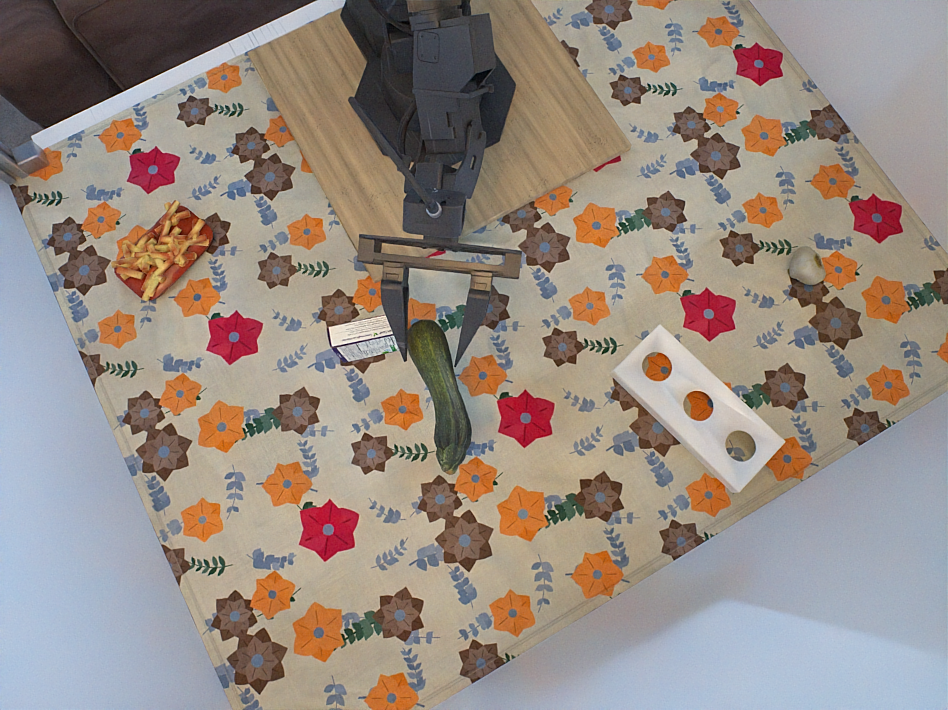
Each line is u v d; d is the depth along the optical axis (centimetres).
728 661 42.1
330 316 83.3
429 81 57.9
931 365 81.3
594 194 87.0
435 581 75.7
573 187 87.3
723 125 89.3
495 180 86.2
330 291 84.1
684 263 84.7
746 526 72.5
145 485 78.5
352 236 84.5
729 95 90.4
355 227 84.8
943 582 36.2
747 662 40.4
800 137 88.8
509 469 78.7
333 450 79.3
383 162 86.9
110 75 125.9
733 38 92.6
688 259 84.8
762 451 76.7
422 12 55.2
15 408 63.3
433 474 78.6
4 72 111.6
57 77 117.0
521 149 87.2
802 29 87.9
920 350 81.7
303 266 84.9
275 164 88.4
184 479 78.6
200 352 82.3
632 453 79.0
